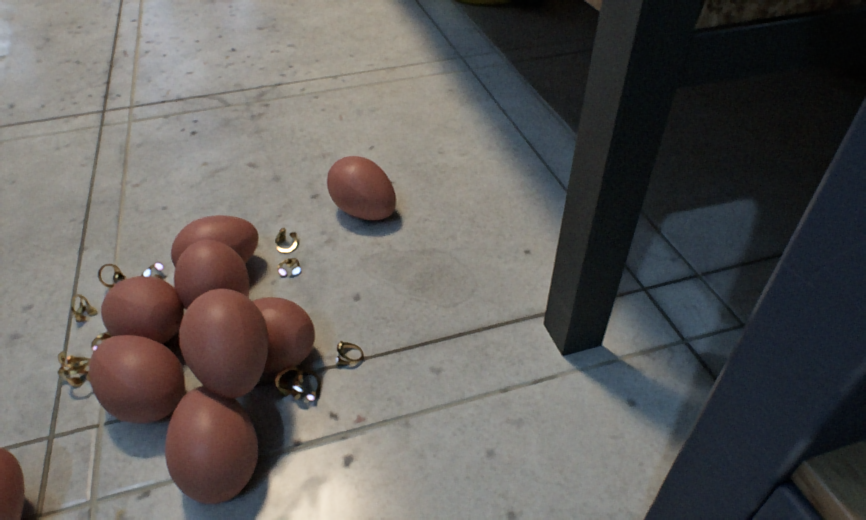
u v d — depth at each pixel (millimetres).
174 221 635
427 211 643
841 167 165
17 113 801
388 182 611
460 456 438
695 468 263
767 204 645
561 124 769
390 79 859
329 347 512
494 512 408
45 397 478
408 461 436
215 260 490
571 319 471
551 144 734
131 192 672
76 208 652
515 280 567
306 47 938
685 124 763
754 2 335
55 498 418
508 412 464
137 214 644
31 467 435
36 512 411
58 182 687
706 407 246
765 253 590
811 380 191
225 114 793
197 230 537
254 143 742
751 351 214
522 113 787
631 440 446
